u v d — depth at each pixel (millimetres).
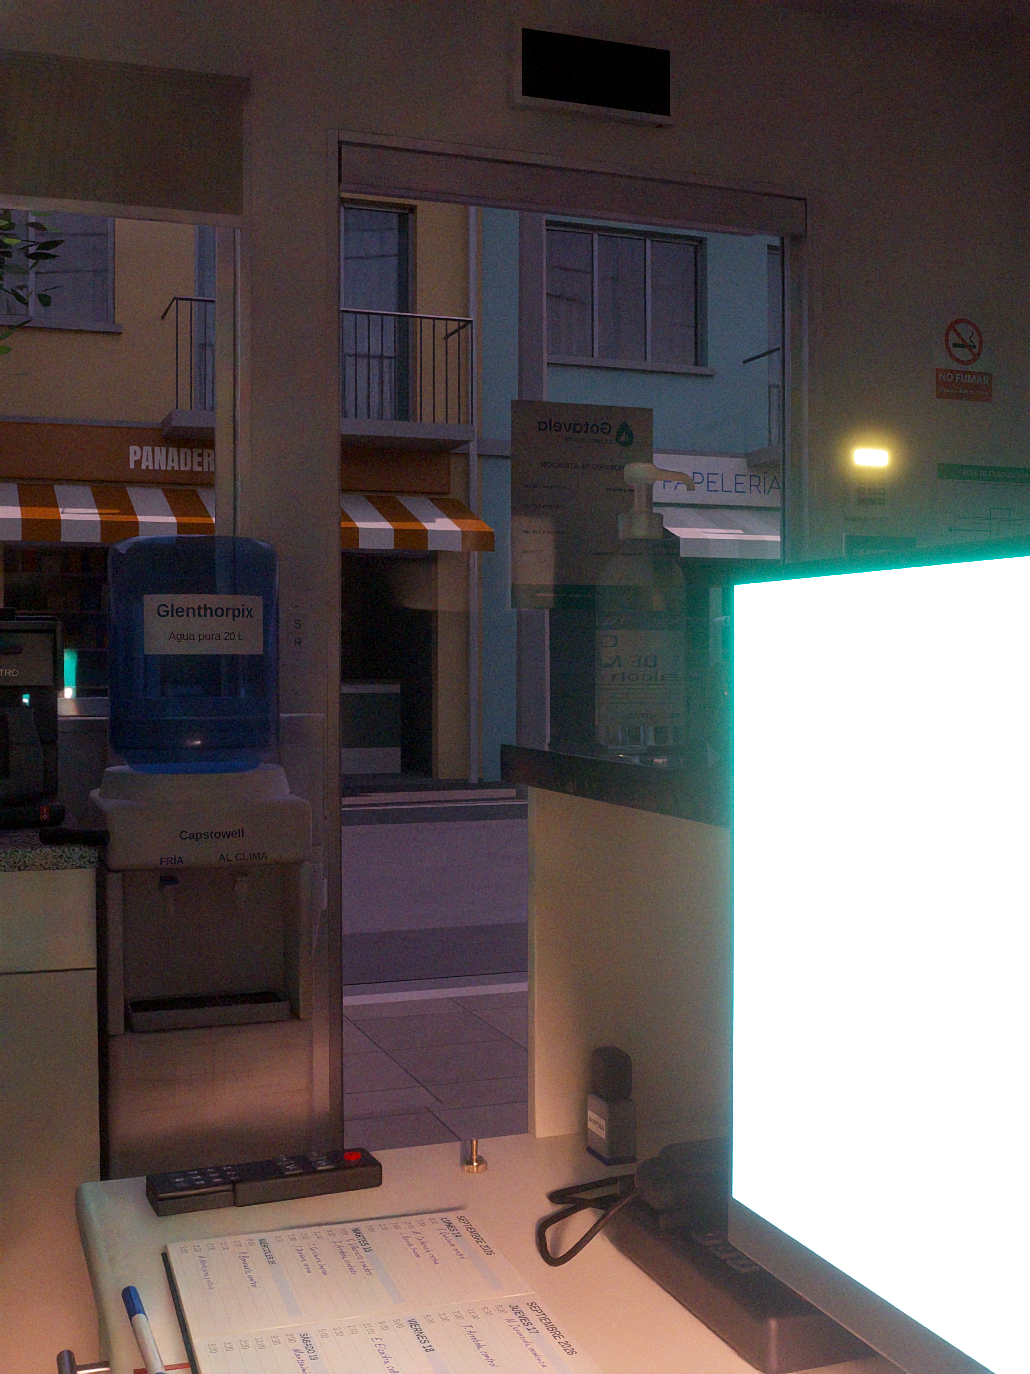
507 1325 849
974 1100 542
